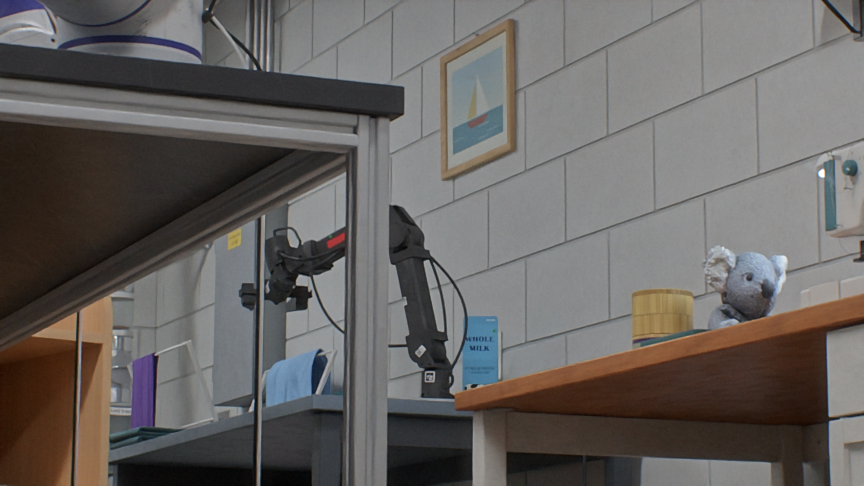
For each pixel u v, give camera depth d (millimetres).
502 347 5390
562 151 5182
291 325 6721
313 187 2164
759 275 3578
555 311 5151
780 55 4363
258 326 2504
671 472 4618
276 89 1958
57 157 2180
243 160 2190
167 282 7890
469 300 5582
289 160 2155
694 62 4663
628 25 4938
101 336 4249
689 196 4639
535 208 5286
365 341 1963
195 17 2485
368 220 1984
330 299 6446
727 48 4547
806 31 4286
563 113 5192
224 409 7222
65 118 1890
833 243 4147
